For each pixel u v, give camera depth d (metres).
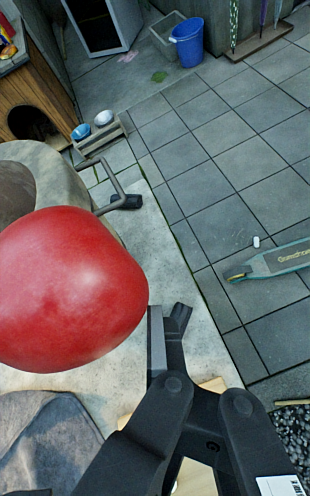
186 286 0.395
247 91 1.527
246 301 0.993
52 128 1.958
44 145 0.278
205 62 1.808
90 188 1.603
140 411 0.061
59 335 0.075
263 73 1.551
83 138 1.602
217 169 1.333
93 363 0.389
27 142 0.293
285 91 1.424
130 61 2.184
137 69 2.083
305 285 0.952
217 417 0.065
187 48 1.706
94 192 1.571
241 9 1.597
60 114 1.630
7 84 1.402
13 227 0.083
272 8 1.656
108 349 0.091
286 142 1.266
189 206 1.286
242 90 1.546
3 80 1.382
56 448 0.343
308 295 0.931
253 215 1.151
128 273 0.087
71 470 0.329
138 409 0.061
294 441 0.772
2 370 0.437
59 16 3.047
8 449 0.359
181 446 0.067
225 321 0.986
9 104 1.484
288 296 0.950
